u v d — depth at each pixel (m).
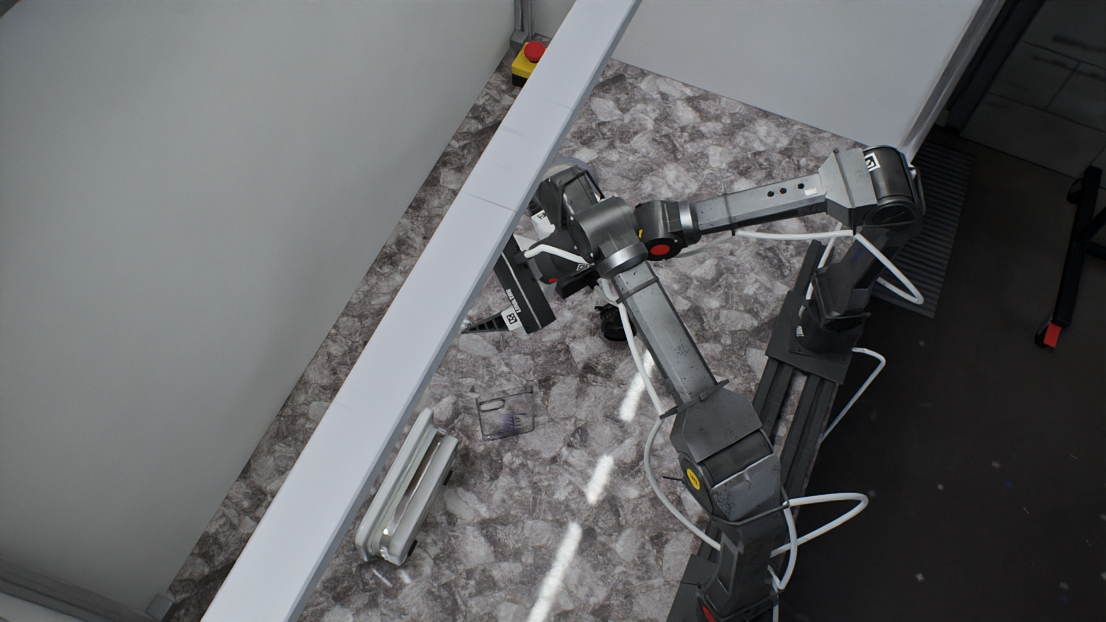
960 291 2.450
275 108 1.065
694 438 0.874
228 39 0.933
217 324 1.124
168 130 0.898
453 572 1.275
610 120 1.672
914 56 1.442
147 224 0.922
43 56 0.717
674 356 0.892
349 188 1.331
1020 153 2.656
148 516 1.137
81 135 0.789
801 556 2.102
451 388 1.411
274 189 1.132
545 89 0.545
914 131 1.534
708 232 1.075
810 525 2.137
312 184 1.220
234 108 0.988
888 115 1.568
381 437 0.438
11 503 0.881
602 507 1.322
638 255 0.906
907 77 1.483
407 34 1.319
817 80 1.571
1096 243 2.370
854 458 2.218
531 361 1.434
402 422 0.449
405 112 1.416
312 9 1.059
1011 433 2.253
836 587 2.068
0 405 0.817
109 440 0.998
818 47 1.510
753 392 1.412
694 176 1.612
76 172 0.800
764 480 0.887
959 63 1.388
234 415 1.256
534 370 1.427
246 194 1.076
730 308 1.483
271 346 1.284
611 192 1.593
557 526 1.308
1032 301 2.437
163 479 1.139
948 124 2.725
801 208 1.041
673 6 1.570
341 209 1.332
